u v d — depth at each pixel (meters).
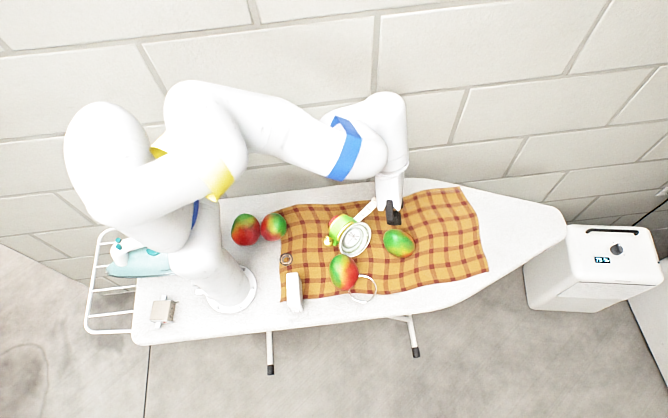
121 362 1.814
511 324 1.810
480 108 1.034
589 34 0.862
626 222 1.853
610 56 0.922
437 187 1.129
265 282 1.030
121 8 0.699
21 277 2.019
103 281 1.804
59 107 0.882
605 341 1.760
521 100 1.024
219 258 0.776
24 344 1.871
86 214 1.286
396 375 1.738
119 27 0.730
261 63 0.835
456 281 1.009
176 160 0.455
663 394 1.662
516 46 0.866
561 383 1.695
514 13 0.792
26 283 2.003
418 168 1.256
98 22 0.717
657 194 1.598
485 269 1.017
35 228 1.329
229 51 0.801
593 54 0.911
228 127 0.481
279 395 1.724
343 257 0.963
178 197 0.487
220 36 0.769
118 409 1.729
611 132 1.195
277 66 0.847
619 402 1.655
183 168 0.460
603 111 1.102
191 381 1.765
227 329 0.982
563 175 1.399
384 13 0.764
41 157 1.021
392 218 0.830
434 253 1.042
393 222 0.900
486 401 1.678
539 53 0.890
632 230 1.450
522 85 0.976
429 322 1.831
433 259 1.035
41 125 0.924
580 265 1.432
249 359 1.795
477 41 0.843
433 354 1.769
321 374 1.754
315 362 1.777
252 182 1.227
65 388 1.777
